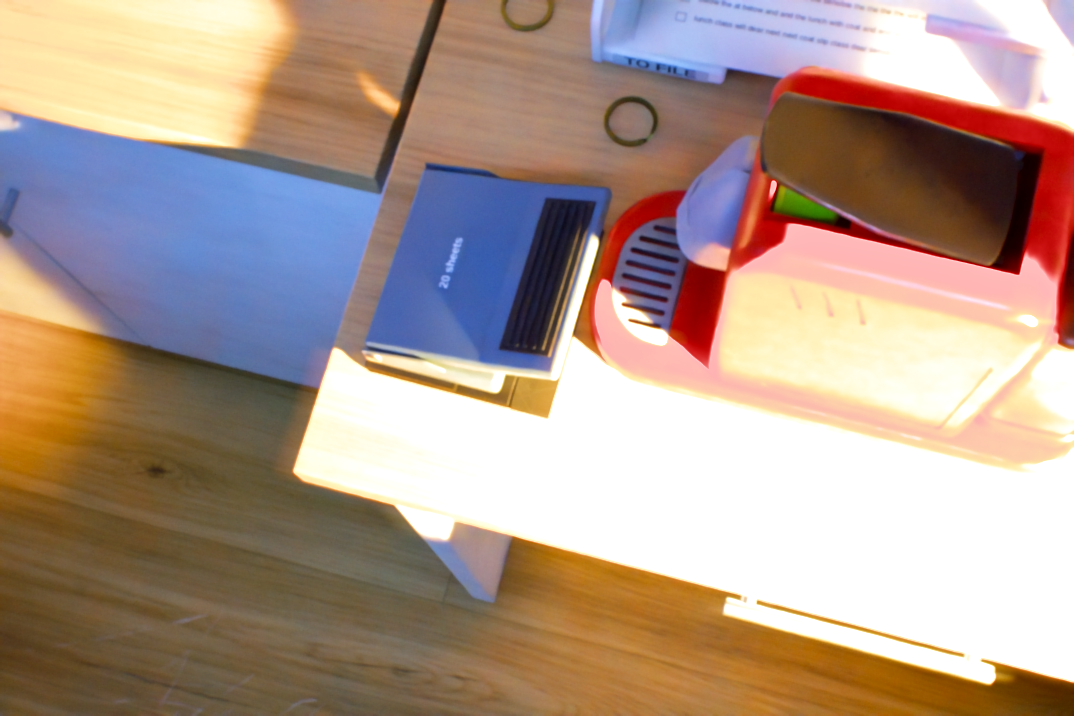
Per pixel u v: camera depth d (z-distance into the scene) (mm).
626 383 736
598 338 726
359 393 744
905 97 563
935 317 549
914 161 546
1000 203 546
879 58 768
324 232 960
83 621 1465
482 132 787
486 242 708
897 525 705
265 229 989
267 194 916
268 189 906
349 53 808
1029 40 667
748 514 711
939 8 671
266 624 1451
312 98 801
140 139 824
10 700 1444
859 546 702
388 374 740
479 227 713
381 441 735
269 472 1501
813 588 698
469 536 1168
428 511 739
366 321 756
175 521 1491
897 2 674
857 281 543
